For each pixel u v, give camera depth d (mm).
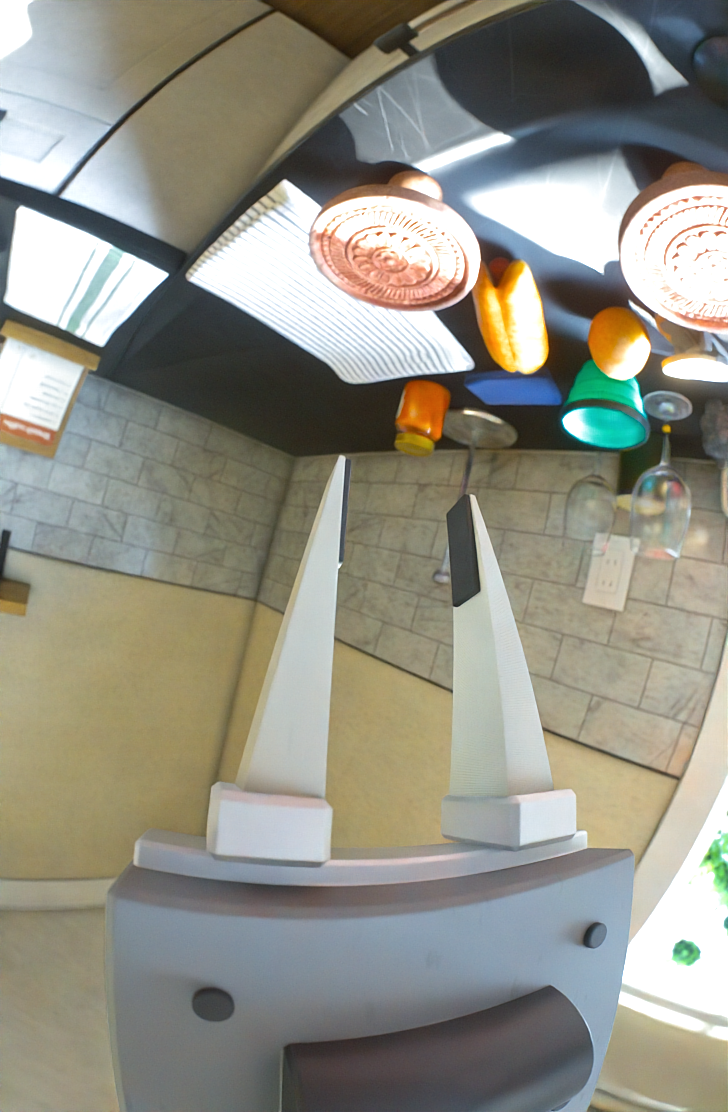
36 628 848
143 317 530
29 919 701
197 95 323
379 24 359
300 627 78
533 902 53
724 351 243
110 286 431
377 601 905
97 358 705
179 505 1063
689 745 409
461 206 239
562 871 58
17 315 524
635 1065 214
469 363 477
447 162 198
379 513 958
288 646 75
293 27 337
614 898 56
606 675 530
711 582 437
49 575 859
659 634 483
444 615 773
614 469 579
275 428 1015
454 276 231
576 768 530
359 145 198
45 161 244
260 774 61
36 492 802
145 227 369
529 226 236
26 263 356
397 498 926
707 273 130
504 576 698
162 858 52
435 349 463
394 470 952
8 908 690
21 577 810
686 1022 215
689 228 111
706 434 342
